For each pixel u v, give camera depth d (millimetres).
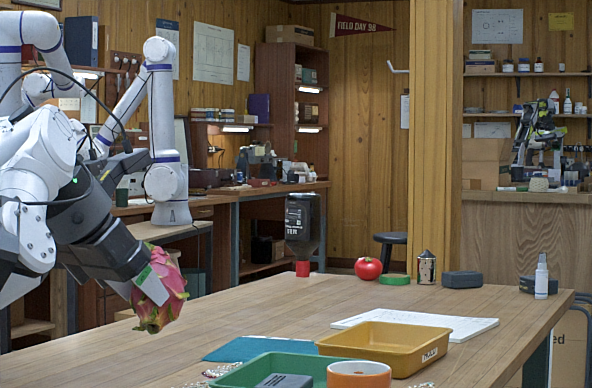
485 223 4063
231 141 7450
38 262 910
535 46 7613
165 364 1594
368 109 8204
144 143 5816
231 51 7401
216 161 7236
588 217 3885
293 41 7723
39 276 952
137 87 4564
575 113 7421
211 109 6782
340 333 1650
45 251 932
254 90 7794
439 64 2569
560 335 3571
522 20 7643
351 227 8301
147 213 5222
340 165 8324
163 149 4413
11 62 3407
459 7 2615
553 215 3944
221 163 7311
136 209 4959
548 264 3958
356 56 8231
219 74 7234
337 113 8320
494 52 7749
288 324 1957
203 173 6189
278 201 7010
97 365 1575
